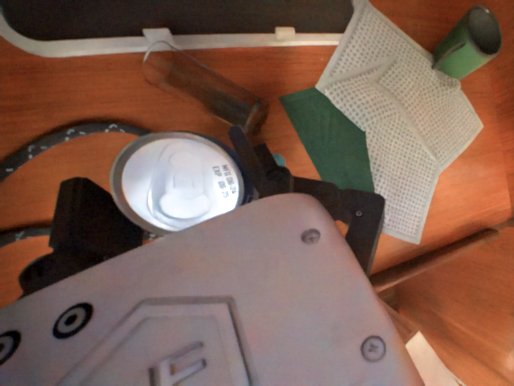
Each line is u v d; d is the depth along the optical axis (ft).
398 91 1.221
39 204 0.729
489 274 2.180
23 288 0.222
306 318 0.173
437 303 3.212
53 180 0.741
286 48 1.034
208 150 0.365
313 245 0.210
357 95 1.129
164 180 0.343
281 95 1.037
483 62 1.228
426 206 1.410
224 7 0.911
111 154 0.802
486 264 2.177
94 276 0.183
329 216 0.241
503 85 1.543
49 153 0.732
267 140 1.023
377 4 1.213
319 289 0.187
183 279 0.184
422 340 2.228
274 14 0.992
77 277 0.183
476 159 1.585
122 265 0.189
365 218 0.311
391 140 1.270
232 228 0.213
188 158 0.356
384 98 1.183
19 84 0.690
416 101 1.262
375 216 0.314
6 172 0.675
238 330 0.167
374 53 1.211
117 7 0.772
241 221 0.218
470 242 1.442
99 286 0.179
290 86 1.051
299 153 1.085
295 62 1.054
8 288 0.706
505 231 1.882
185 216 0.363
